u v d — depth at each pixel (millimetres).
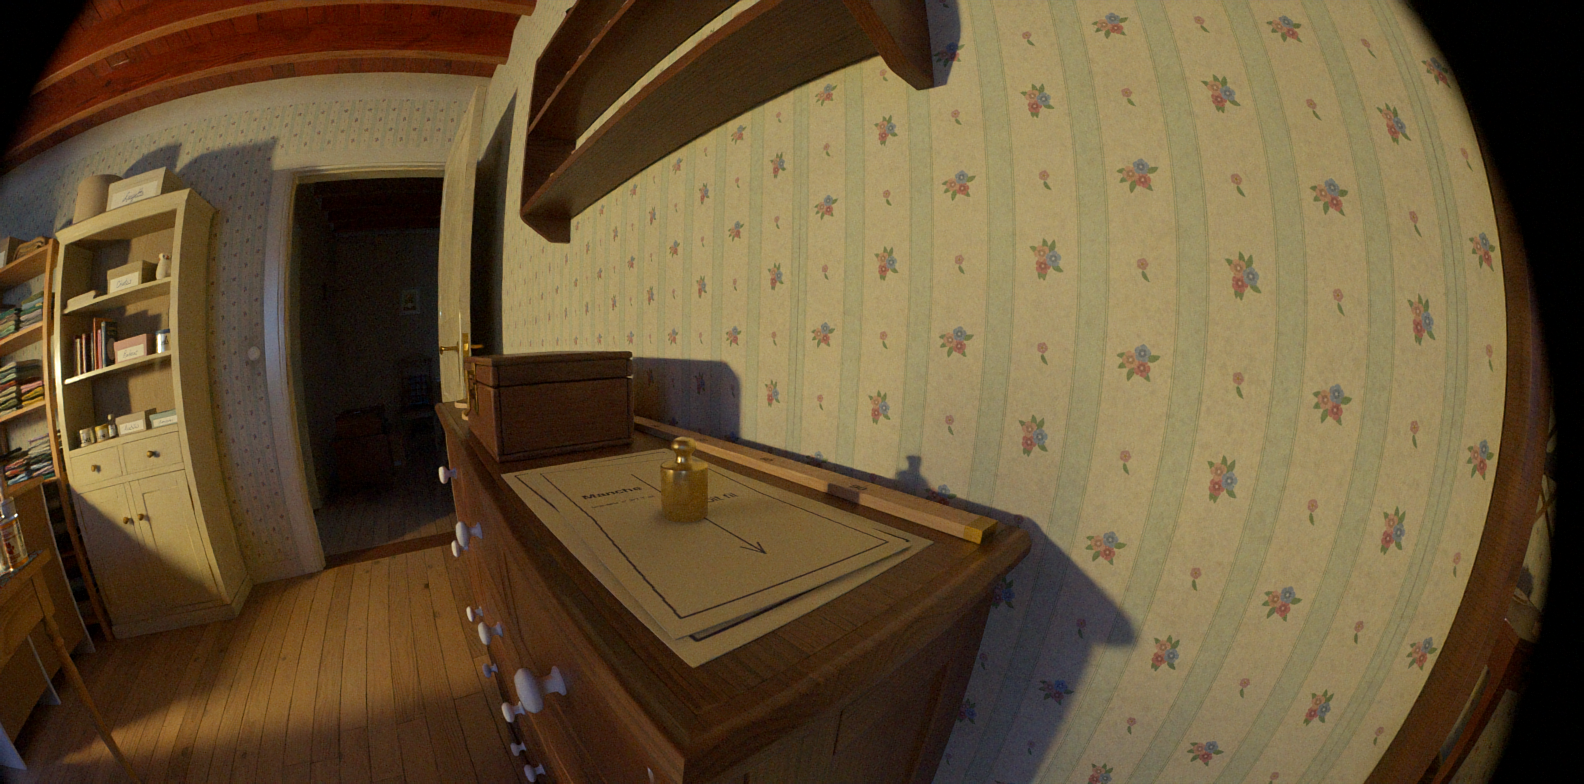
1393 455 87
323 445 2948
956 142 277
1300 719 128
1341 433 117
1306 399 135
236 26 495
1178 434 205
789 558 237
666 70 359
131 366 812
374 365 4054
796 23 266
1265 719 151
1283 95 87
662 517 288
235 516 1432
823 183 380
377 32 1005
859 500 327
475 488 356
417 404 4300
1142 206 192
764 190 438
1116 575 245
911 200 319
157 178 601
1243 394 168
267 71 885
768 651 166
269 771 684
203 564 1122
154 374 983
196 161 846
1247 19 78
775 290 452
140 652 753
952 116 272
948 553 248
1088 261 230
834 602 200
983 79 243
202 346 1144
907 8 236
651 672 152
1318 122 75
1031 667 298
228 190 1047
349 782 780
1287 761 129
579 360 441
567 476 367
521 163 1192
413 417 4165
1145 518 227
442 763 947
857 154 345
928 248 318
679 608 188
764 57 321
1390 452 88
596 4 540
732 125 456
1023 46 210
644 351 680
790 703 140
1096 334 237
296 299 2183
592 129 751
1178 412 203
